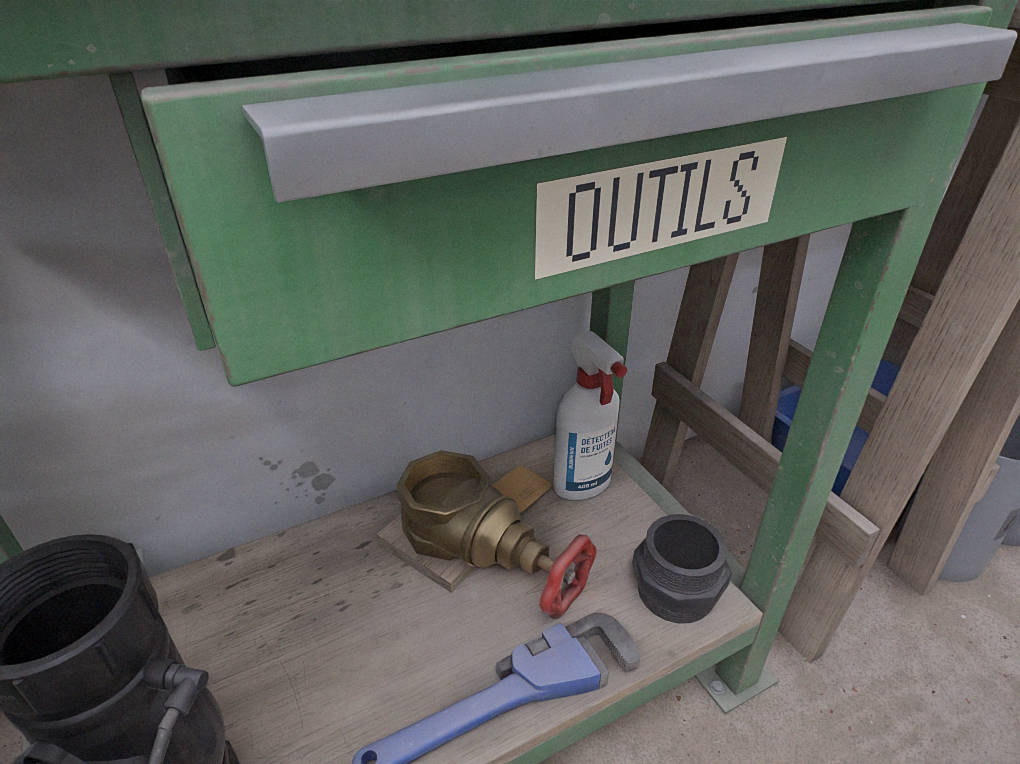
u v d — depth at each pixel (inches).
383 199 10.86
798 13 19.76
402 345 33.93
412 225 11.33
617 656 27.62
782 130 14.21
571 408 32.24
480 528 29.24
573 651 27.06
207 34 9.20
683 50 12.05
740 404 51.33
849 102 12.80
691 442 50.05
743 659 32.37
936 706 33.69
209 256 10.04
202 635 29.03
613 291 33.94
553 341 38.70
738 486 46.30
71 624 18.83
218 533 34.61
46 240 24.29
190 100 8.89
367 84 9.83
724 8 12.82
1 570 17.03
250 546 33.01
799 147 14.71
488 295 12.83
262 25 9.44
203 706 19.20
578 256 13.36
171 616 29.81
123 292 26.43
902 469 28.91
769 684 34.45
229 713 26.25
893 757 31.70
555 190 12.29
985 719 33.15
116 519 31.44
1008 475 34.94
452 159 9.62
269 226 10.23
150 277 26.61
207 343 12.28
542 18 11.27
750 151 14.06
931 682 34.72
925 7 16.66
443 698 26.72
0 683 14.80
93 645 15.46
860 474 30.78
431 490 32.41
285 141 8.44
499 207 11.94
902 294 21.32
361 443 35.96
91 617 19.07
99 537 17.88
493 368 37.61
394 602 30.37
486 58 10.61
